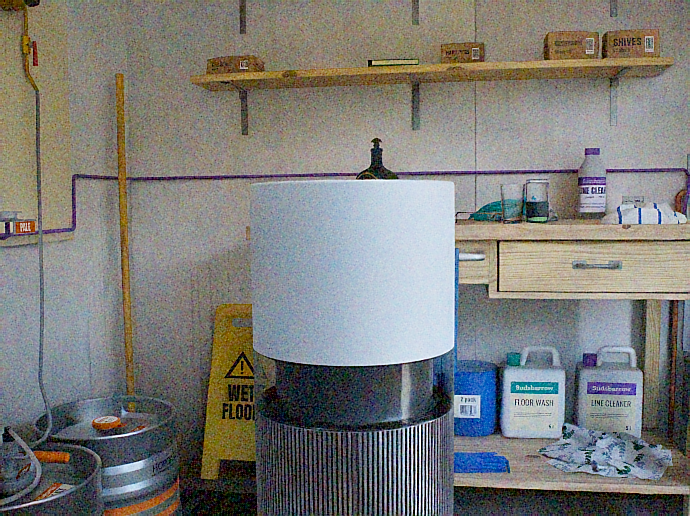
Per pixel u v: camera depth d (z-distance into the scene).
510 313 2.202
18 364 1.761
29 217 1.775
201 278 2.367
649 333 2.072
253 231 0.760
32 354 1.822
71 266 2.015
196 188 2.343
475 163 2.231
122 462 1.592
